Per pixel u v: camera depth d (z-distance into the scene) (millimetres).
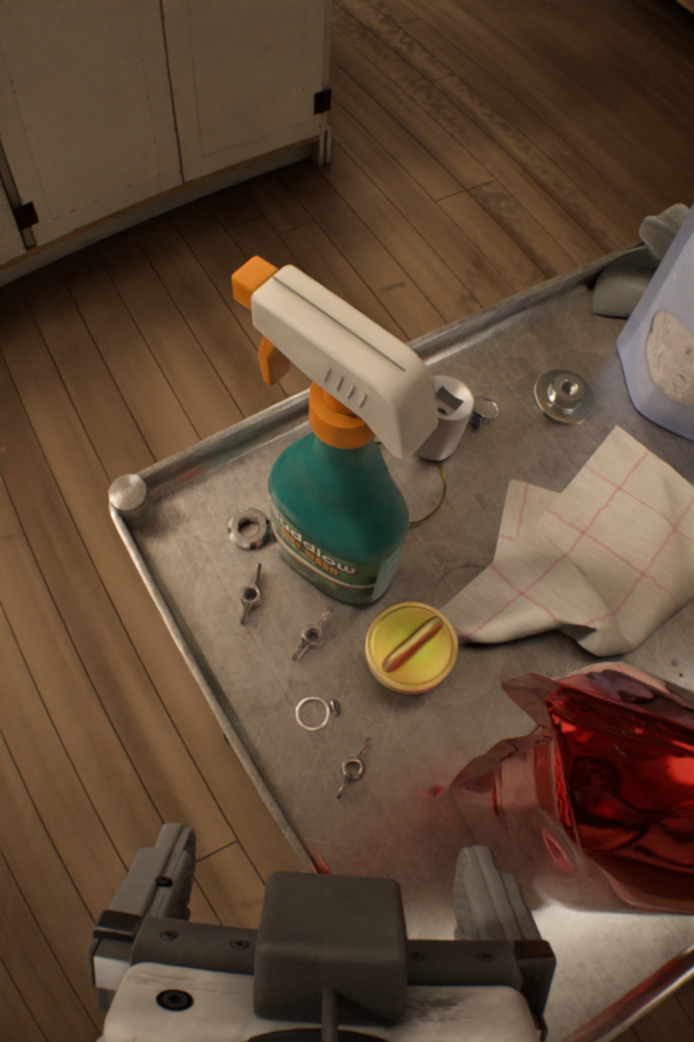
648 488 534
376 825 440
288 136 1607
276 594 497
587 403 558
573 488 532
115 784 1181
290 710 467
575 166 1803
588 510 520
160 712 1234
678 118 1938
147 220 1666
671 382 525
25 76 1139
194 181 1593
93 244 1632
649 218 603
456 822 442
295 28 1353
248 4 1251
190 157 1516
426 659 442
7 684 1236
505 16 2107
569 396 548
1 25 1028
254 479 529
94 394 1472
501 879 237
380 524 409
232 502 521
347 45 1982
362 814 443
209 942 176
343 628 489
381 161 1767
